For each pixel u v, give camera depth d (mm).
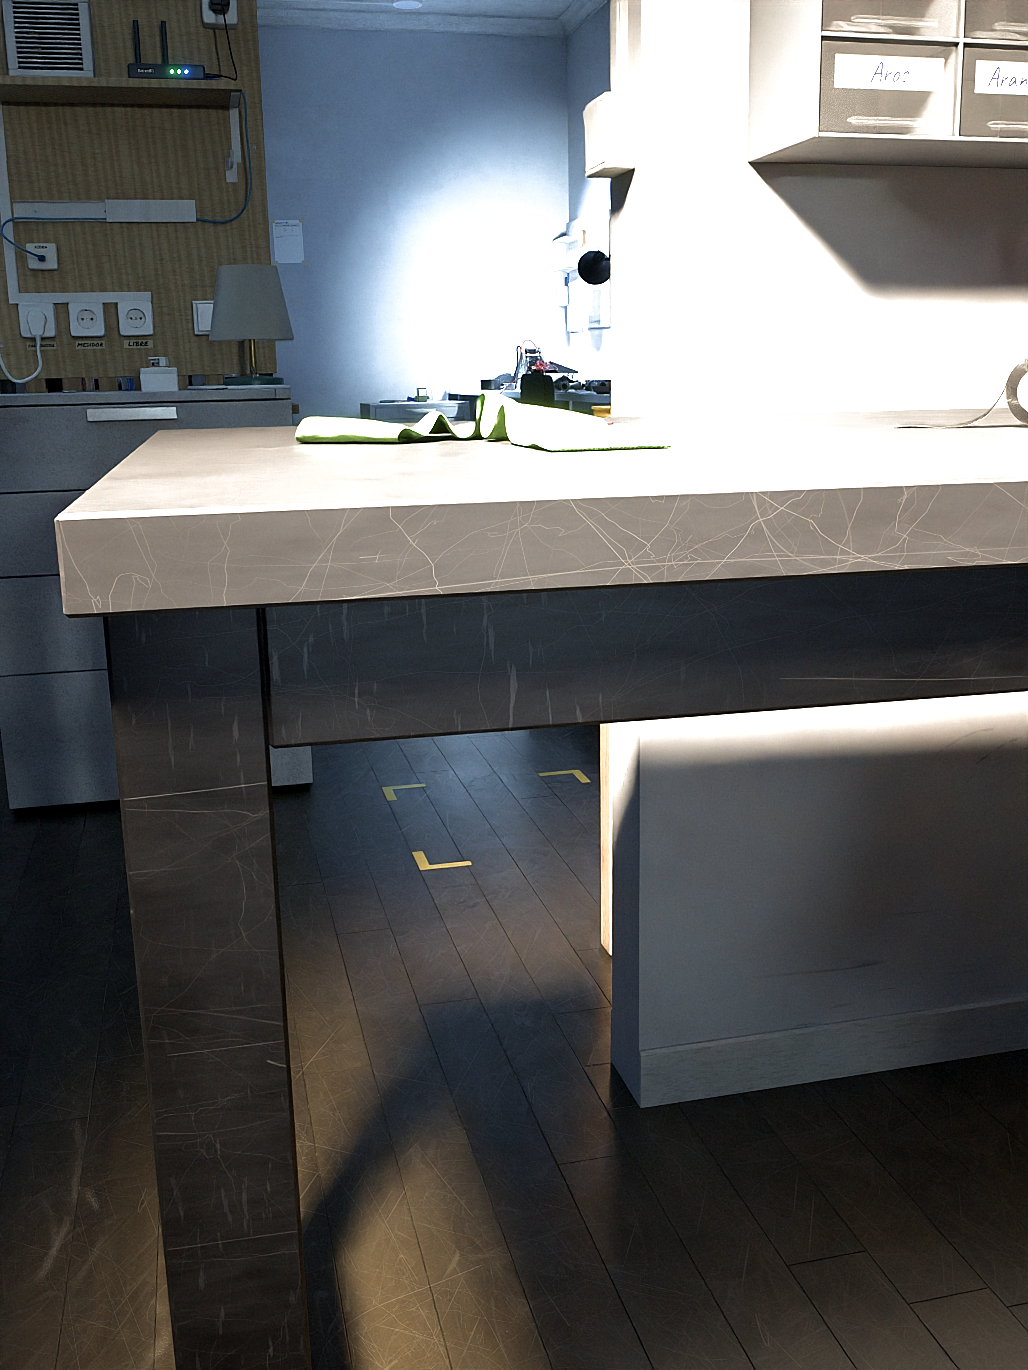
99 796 2591
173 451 699
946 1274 1218
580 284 6618
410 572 406
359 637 417
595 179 6575
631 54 1280
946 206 1359
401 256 6918
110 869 2275
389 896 2135
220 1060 439
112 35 2693
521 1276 1229
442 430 793
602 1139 1447
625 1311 1180
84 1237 1295
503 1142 1445
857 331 1366
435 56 6735
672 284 1310
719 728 1431
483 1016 1730
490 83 6827
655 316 1313
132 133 2743
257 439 813
